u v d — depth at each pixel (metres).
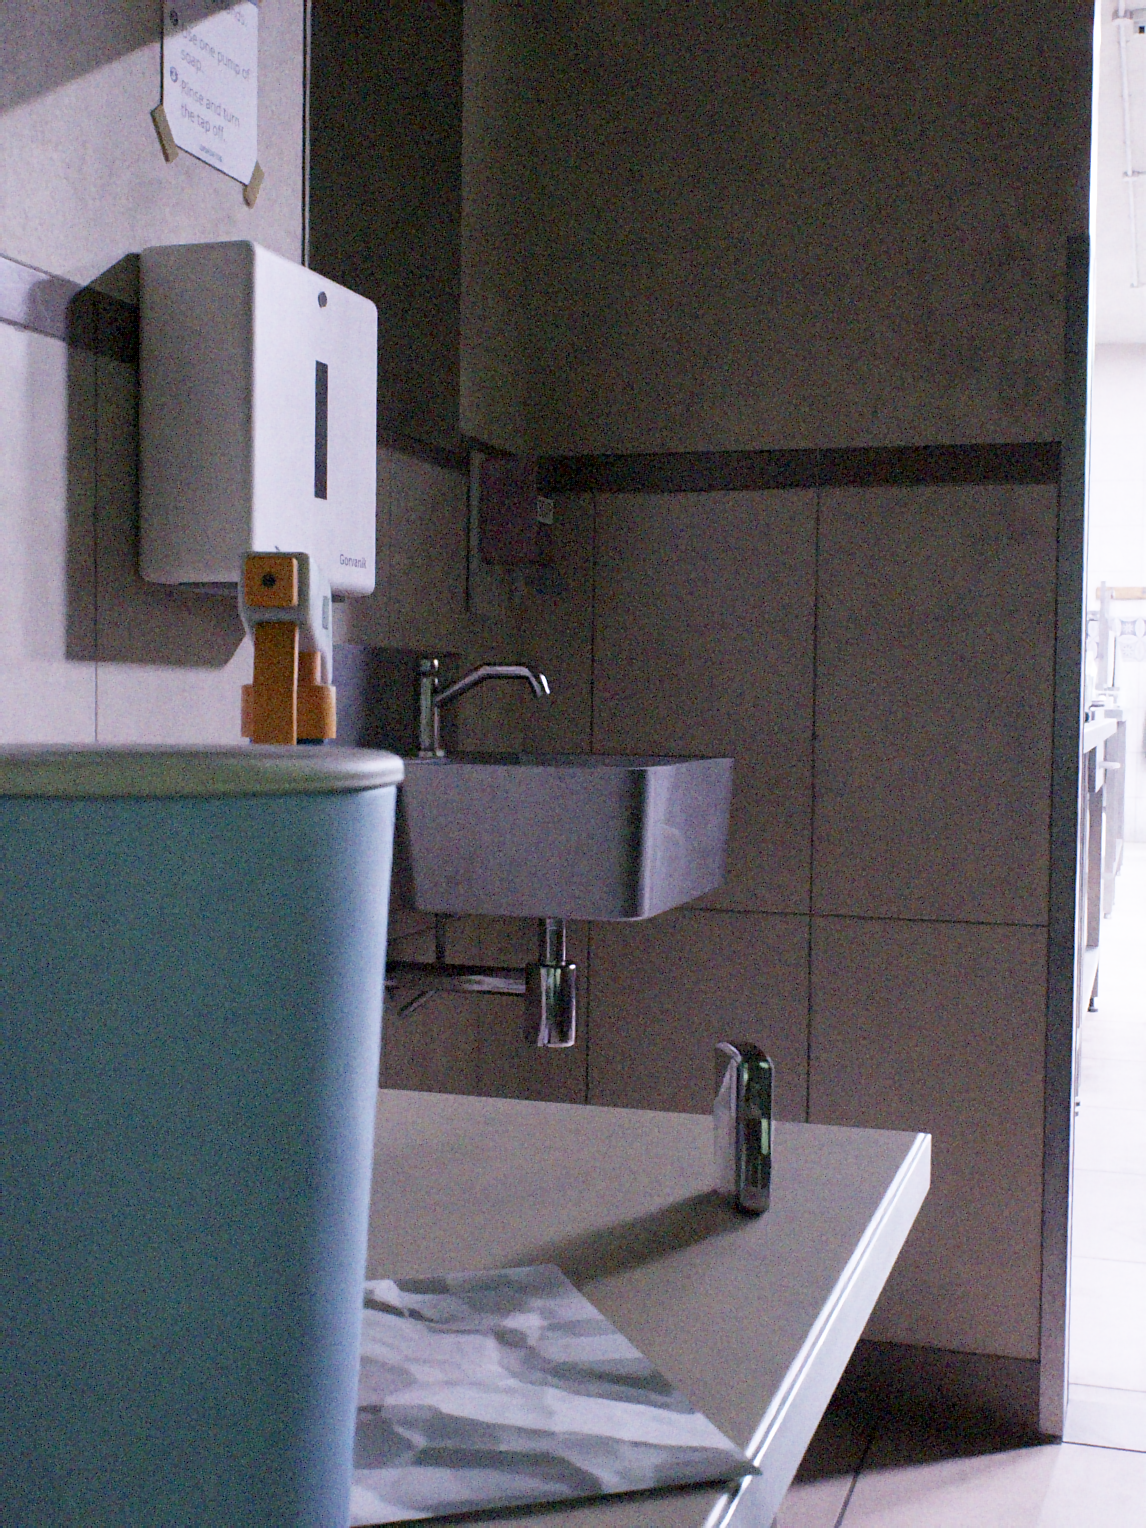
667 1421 0.453
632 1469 0.422
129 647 1.545
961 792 2.328
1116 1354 2.633
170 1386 0.261
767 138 2.373
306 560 0.601
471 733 2.321
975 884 2.327
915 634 2.338
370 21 1.964
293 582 0.587
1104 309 11.151
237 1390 0.267
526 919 2.508
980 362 2.303
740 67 2.380
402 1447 0.435
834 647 2.370
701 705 2.424
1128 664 12.267
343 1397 0.288
